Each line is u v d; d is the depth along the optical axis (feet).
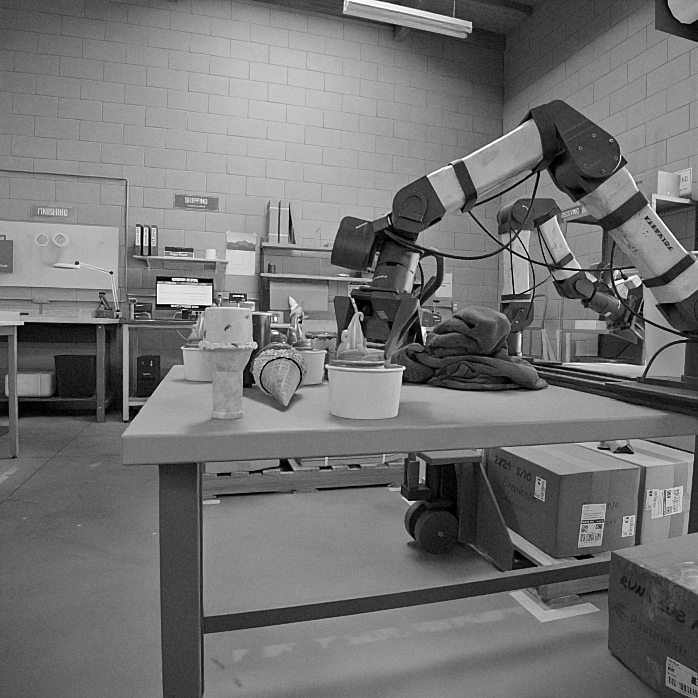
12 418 10.068
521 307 4.145
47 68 15.070
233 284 17.065
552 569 4.687
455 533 6.473
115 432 12.870
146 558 6.079
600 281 4.286
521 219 4.061
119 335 16.140
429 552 6.384
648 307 3.448
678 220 12.077
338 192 17.906
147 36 15.826
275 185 17.270
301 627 4.783
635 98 13.291
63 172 15.391
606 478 5.546
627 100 13.561
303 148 17.464
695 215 11.563
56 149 15.298
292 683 3.998
